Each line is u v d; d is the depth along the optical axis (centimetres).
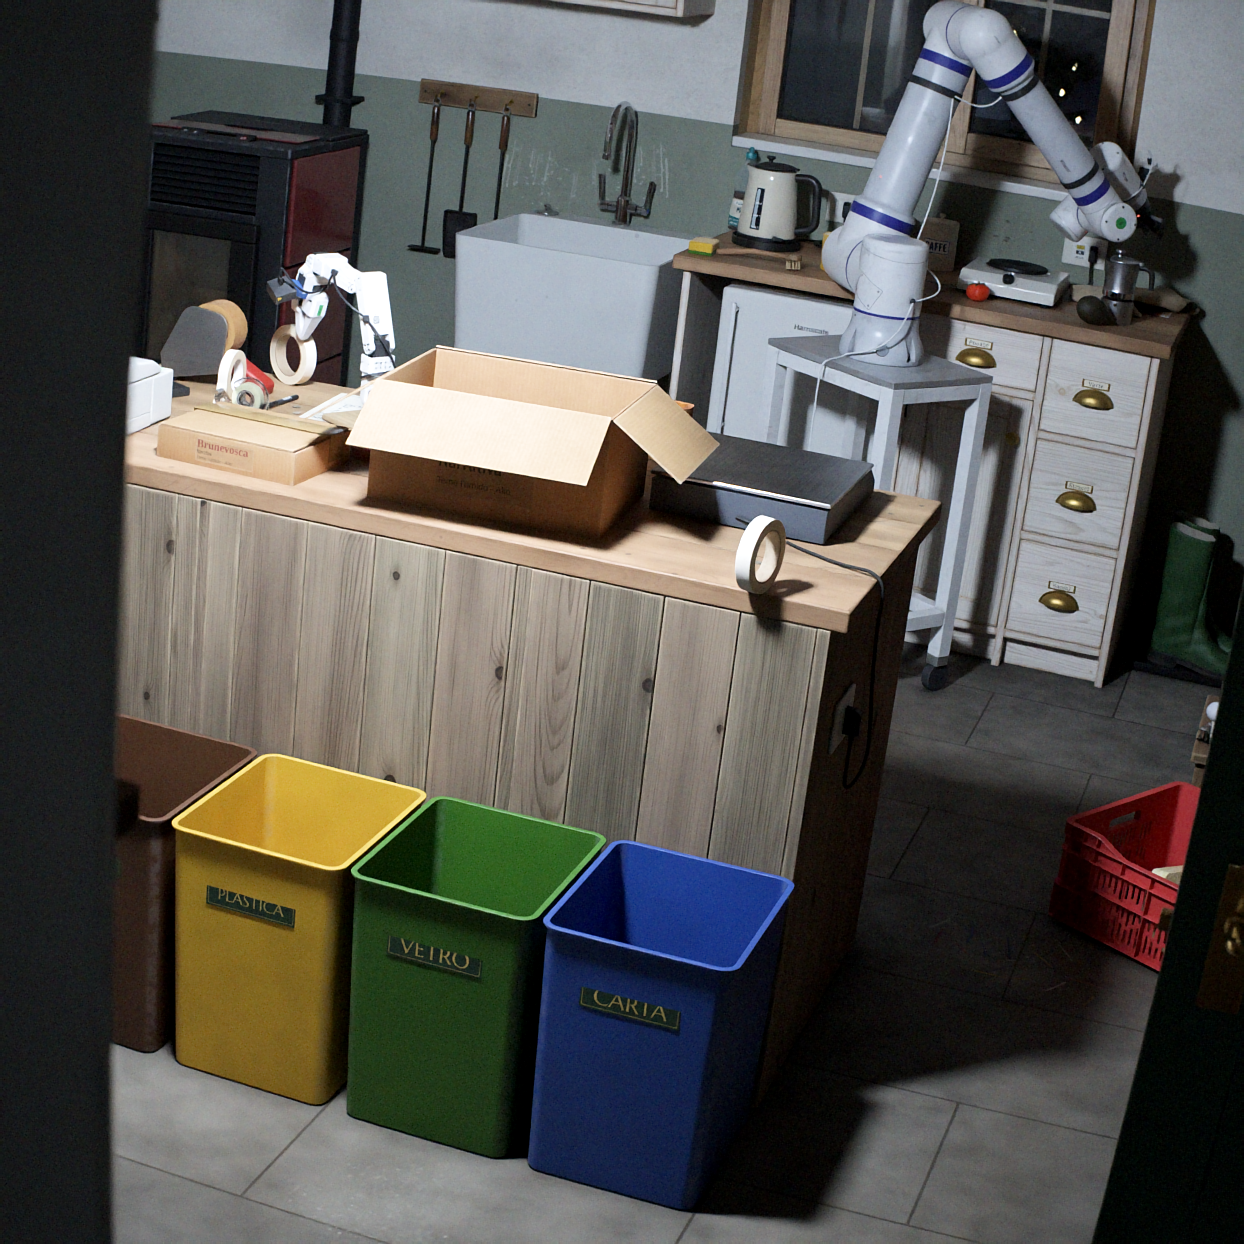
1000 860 462.2
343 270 403.0
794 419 574.3
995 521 565.3
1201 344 592.1
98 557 71.7
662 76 617.9
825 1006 395.3
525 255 581.9
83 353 68.0
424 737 359.7
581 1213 326.2
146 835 339.6
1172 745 535.7
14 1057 72.5
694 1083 321.8
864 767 355.9
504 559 346.3
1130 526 554.4
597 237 624.8
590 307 581.1
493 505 353.4
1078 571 562.1
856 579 346.3
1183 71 572.5
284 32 649.1
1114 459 551.1
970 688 557.9
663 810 350.0
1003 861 461.9
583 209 636.3
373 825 364.4
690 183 624.4
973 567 571.4
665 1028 320.5
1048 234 596.9
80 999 76.4
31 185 62.9
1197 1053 208.3
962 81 526.5
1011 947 424.7
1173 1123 211.1
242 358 407.0
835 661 341.4
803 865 352.1
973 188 599.8
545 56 626.7
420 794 359.1
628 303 577.4
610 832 354.0
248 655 365.8
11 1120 73.0
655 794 349.6
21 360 64.6
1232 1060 207.4
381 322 396.6
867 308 523.2
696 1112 323.2
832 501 360.1
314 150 602.1
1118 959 424.0
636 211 625.0
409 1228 317.3
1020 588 568.2
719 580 338.2
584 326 583.5
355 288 396.6
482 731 356.0
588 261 577.0
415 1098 338.3
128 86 66.8
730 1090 334.5
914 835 469.8
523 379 375.3
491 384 376.9
